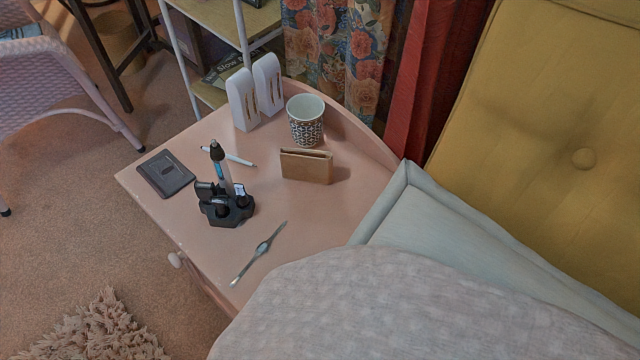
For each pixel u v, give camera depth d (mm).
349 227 837
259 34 1187
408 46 703
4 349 1304
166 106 1916
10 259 1479
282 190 888
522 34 549
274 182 900
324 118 984
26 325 1346
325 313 541
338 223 842
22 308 1378
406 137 845
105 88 1985
